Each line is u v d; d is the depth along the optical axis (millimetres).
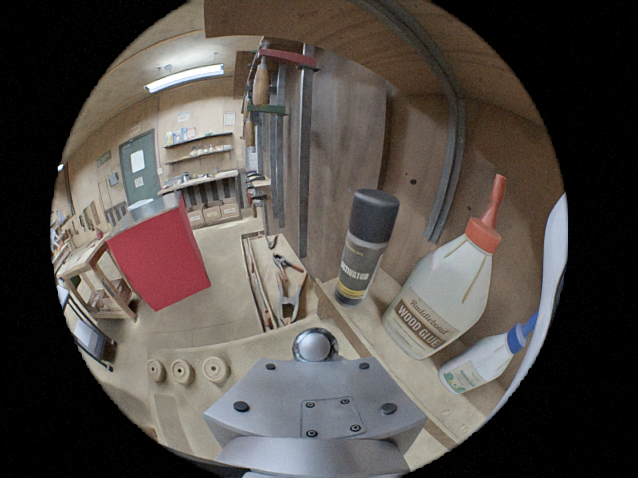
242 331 931
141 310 730
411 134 148
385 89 134
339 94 215
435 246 158
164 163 1754
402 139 164
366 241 136
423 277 105
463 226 116
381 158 193
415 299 112
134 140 1076
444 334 78
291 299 434
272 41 170
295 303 422
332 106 245
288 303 431
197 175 2258
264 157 918
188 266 1023
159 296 830
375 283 230
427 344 93
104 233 434
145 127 1120
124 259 520
